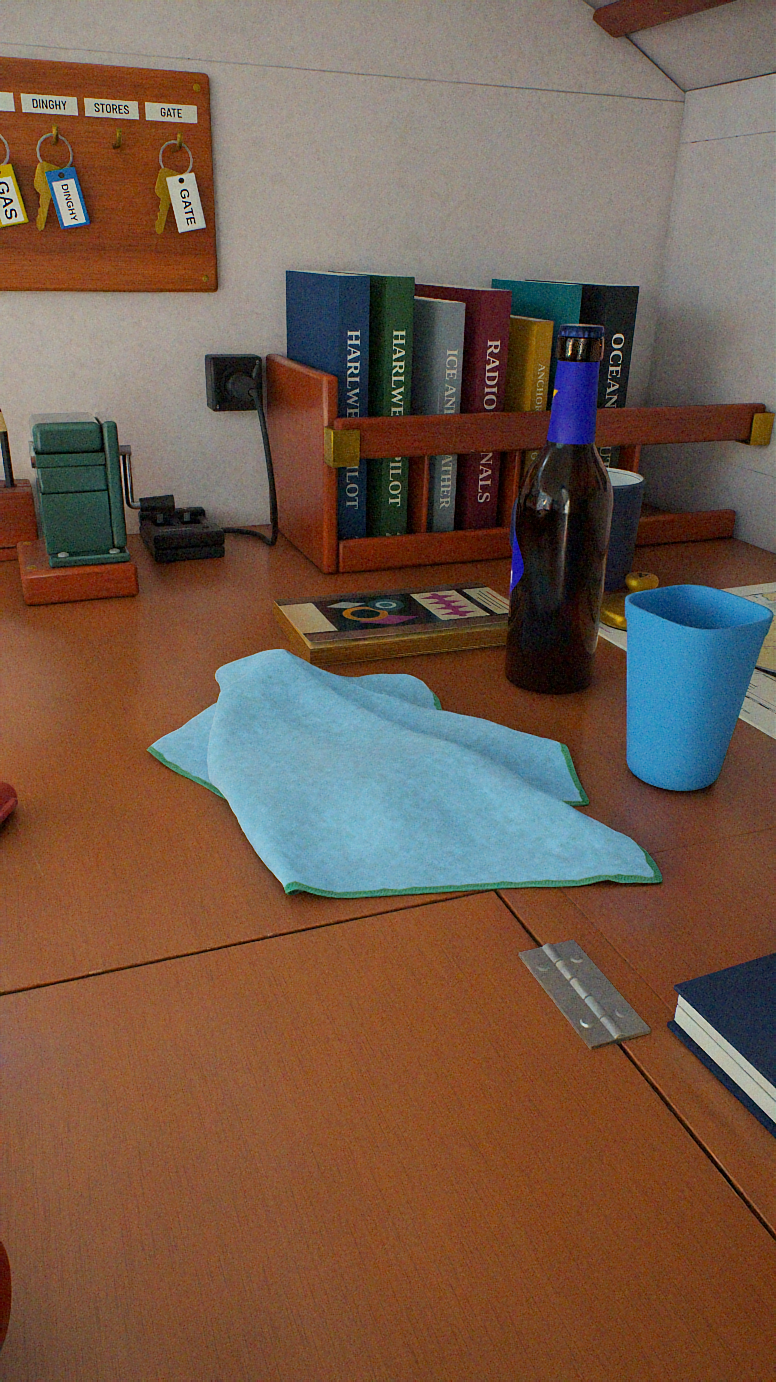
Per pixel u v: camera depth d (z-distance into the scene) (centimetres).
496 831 48.9
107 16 81.5
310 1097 33.9
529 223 100.9
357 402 84.9
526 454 92.6
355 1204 30.1
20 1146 31.8
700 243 102.0
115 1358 25.8
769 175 92.1
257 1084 34.3
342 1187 30.6
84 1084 34.2
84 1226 29.2
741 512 101.4
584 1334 26.6
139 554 92.5
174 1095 33.8
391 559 89.3
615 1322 27.0
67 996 38.1
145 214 87.2
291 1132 32.5
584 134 99.3
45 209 83.2
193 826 49.5
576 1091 34.4
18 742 57.3
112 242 87.1
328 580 86.5
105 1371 25.5
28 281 86.0
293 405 89.7
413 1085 34.5
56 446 76.4
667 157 103.3
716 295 100.8
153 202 87.0
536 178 99.3
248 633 74.3
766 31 84.9
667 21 89.0
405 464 88.7
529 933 42.6
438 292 92.8
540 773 54.9
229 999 38.2
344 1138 32.3
